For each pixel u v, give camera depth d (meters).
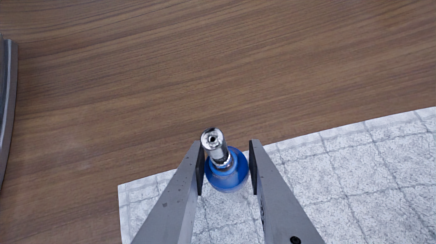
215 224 0.287
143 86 0.376
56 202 0.327
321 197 0.283
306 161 0.300
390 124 0.303
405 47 0.342
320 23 0.374
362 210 0.274
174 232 0.095
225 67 0.369
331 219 0.274
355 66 0.341
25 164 0.352
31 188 0.338
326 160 0.297
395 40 0.347
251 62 0.366
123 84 0.382
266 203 0.107
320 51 0.357
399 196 0.276
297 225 0.096
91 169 0.337
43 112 0.380
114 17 0.434
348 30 0.363
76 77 0.397
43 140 0.363
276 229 0.094
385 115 0.312
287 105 0.334
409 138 0.296
